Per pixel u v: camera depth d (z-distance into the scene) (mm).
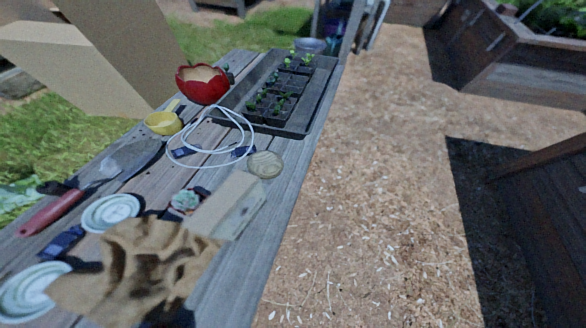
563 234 848
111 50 954
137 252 345
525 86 1687
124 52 1023
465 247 970
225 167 486
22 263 337
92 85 1095
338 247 931
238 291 333
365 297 816
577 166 880
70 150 1126
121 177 445
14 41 869
